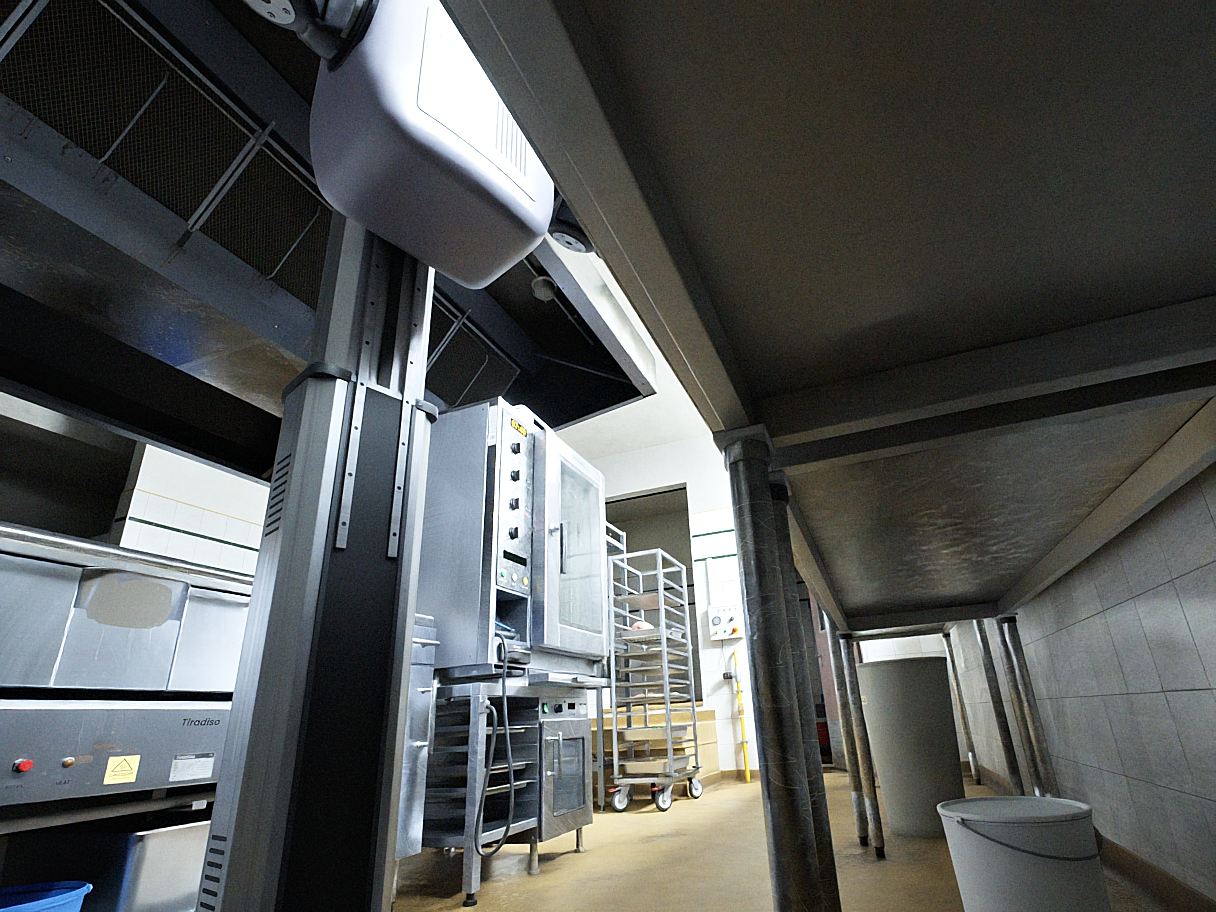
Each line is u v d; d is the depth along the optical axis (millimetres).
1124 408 662
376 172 682
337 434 685
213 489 4951
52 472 5821
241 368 2363
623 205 362
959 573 1713
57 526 5970
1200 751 1134
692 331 484
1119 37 340
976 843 1245
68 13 1489
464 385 2993
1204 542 1003
